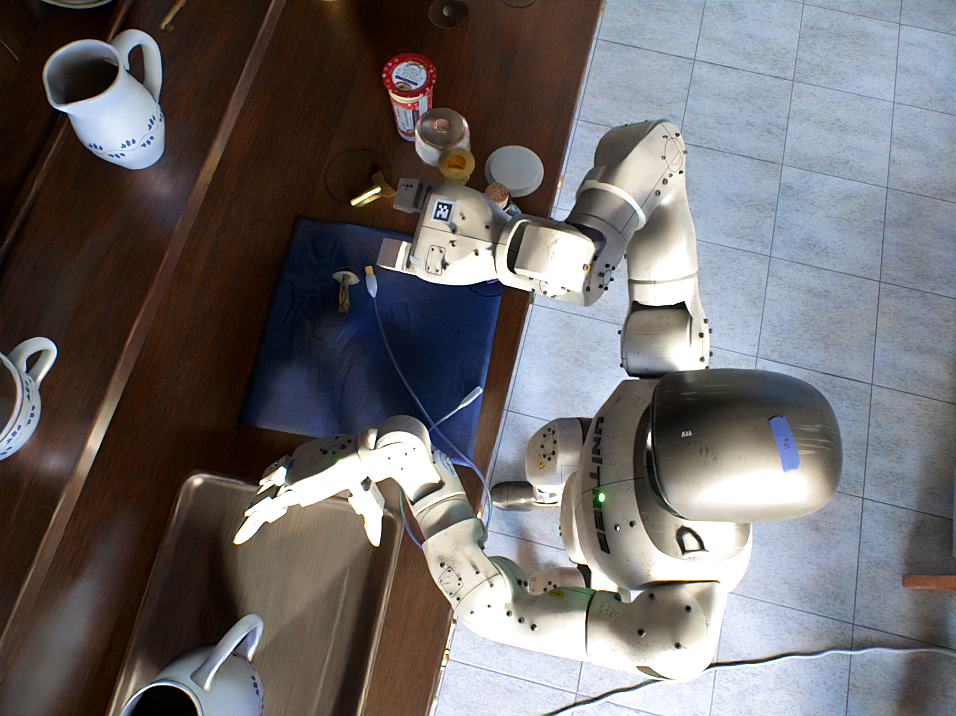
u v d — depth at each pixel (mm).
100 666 806
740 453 469
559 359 1878
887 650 1665
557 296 615
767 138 2102
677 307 739
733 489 473
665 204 665
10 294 569
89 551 844
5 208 592
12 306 565
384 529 851
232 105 632
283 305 944
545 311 1919
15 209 582
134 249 583
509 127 1038
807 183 2057
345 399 907
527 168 964
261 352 924
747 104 2137
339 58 1070
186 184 602
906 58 2201
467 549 714
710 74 2169
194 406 901
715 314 1925
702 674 1647
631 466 667
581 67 1073
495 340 936
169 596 823
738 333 1910
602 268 596
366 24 1090
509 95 1055
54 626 818
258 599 824
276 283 954
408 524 861
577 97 1057
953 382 1878
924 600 1707
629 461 670
